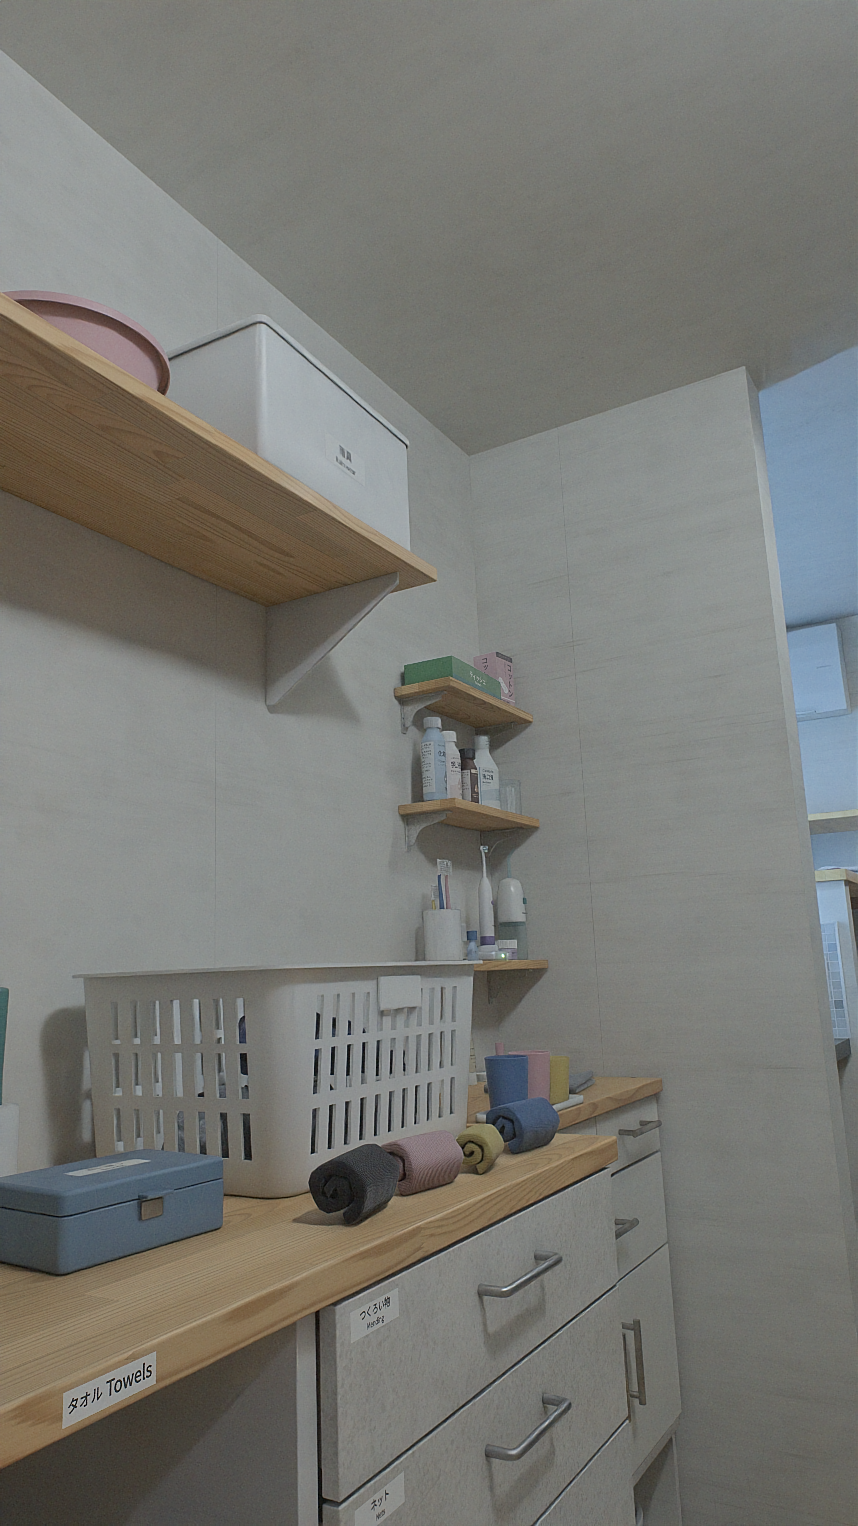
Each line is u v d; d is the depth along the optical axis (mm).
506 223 1692
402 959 1884
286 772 1659
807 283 1872
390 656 1998
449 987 1315
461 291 1856
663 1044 1990
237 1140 1033
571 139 1525
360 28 1333
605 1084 1885
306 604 1623
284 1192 1011
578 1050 2076
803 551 3102
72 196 1420
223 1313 675
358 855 1806
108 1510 828
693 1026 1966
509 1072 1471
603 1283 1212
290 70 1391
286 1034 1028
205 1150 1137
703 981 1969
